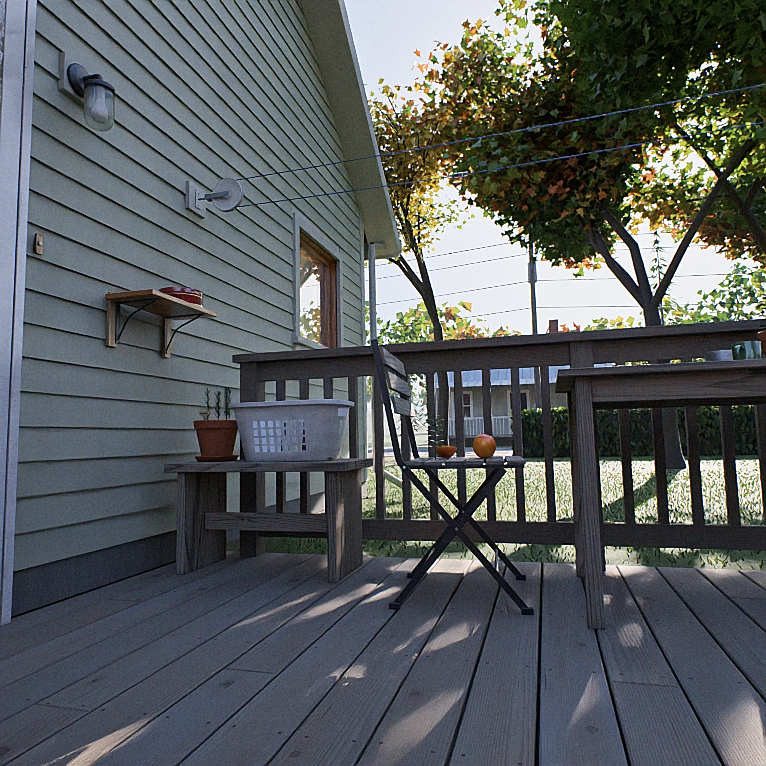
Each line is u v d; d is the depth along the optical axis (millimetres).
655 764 917
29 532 1867
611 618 1643
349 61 4599
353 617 1705
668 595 1861
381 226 5633
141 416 2404
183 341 2715
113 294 2199
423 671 1300
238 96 3329
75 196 2115
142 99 2511
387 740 1007
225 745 1002
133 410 2362
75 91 2108
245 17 3481
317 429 2228
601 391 1617
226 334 3086
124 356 2324
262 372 2719
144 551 2386
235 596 1966
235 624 1664
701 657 1346
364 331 5459
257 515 2383
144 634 1594
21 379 1857
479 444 1938
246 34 3466
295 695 1193
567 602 1809
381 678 1268
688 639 1464
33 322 1908
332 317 4822
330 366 2626
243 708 1140
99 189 2229
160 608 1841
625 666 1304
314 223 4404
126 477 2298
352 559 2297
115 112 2338
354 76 4675
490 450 1934
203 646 1490
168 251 2628
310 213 4324
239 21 3388
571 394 2152
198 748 995
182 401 2676
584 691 1182
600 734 1012
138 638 1562
